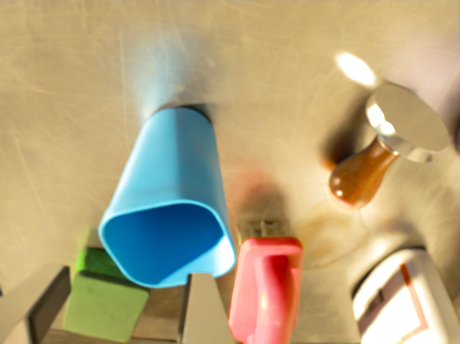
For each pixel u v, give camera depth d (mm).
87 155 313
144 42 267
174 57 276
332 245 399
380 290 403
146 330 458
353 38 280
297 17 268
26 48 260
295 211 368
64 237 362
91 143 308
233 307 384
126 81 282
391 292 390
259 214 365
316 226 381
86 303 368
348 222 382
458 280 461
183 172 232
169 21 261
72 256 377
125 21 258
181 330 110
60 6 247
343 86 300
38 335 109
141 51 271
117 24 259
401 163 348
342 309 467
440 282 383
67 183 327
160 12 257
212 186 236
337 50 284
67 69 272
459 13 275
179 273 255
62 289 130
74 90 281
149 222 277
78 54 267
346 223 383
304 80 295
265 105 303
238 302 377
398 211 381
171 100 294
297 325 477
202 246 266
